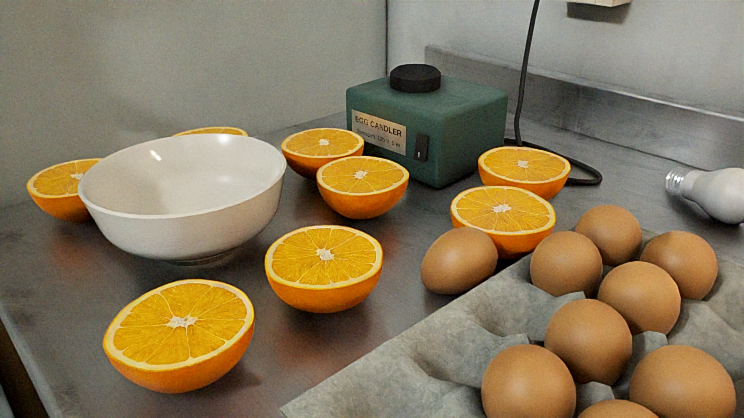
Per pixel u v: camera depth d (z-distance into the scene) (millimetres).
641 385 271
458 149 545
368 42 902
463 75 777
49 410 330
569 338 292
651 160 605
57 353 358
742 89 571
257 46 777
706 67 589
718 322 339
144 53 682
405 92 573
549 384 257
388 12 906
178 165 502
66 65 632
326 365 346
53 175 497
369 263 374
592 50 673
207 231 390
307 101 864
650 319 318
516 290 369
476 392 292
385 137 571
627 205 519
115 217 379
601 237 382
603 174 576
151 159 489
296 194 544
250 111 805
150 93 703
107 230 397
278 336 369
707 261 349
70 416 315
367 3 874
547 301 360
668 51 611
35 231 488
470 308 354
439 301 399
